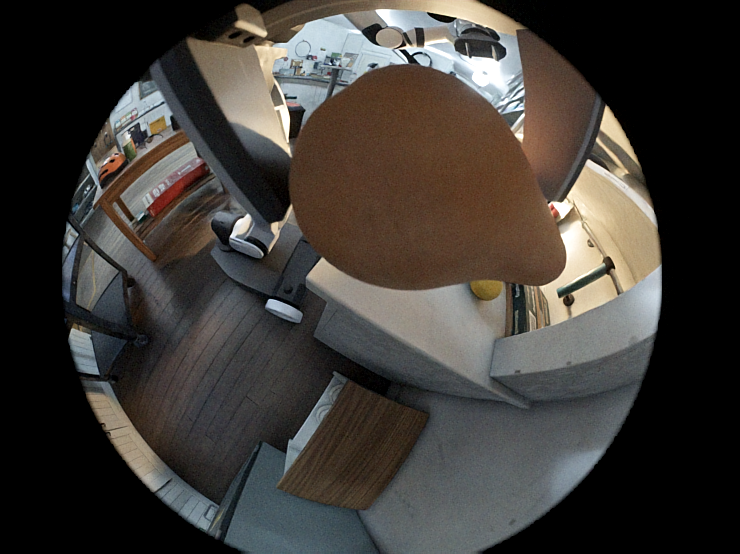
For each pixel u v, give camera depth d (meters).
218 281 0.816
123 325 0.280
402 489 0.267
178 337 0.583
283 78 1.259
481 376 0.192
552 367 0.102
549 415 0.136
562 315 0.246
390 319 0.187
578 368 0.068
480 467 0.179
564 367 0.085
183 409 0.410
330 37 1.386
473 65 1.257
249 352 0.736
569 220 0.290
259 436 0.541
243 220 0.673
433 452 0.340
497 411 0.283
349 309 0.181
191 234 0.839
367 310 0.184
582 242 0.223
